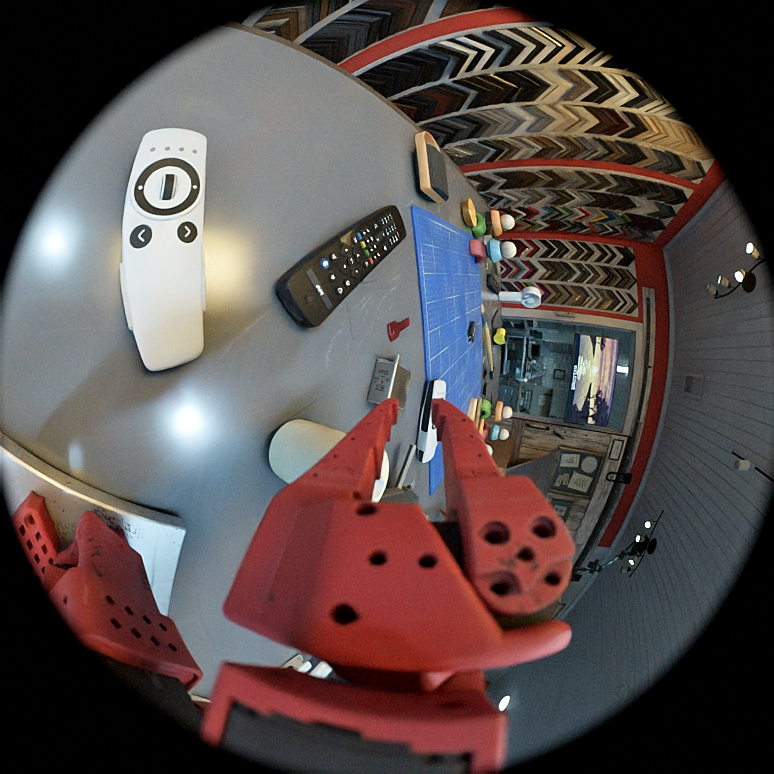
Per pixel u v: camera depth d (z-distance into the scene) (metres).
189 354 0.107
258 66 0.064
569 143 0.705
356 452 0.075
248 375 0.163
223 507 0.149
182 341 0.101
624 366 2.769
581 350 1.847
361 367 0.274
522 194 1.448
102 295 0.065
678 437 1.154
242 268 0.142
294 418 0.205
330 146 0.169
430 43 0.304
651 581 0.794
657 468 1.420
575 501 2.054
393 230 0.251
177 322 0.096
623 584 1.174
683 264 0.956
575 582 1.987
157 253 0.075
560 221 1.649
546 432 2.222
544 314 2.155
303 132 0.139
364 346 0.273
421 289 0.364
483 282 0.744
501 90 0.510
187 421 0.125
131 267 0.066
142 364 0.096
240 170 0.112
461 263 0.519
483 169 1.274
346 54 0.374
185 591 0.107
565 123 0.567
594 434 1.920
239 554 0.158
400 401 0.300
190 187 0.076
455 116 0.788
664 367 1.439
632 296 1.563
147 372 0.099
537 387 4.811
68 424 0.054
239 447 0.161
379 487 0.159
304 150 0.148
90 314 0.061
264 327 0.168
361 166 0.211
